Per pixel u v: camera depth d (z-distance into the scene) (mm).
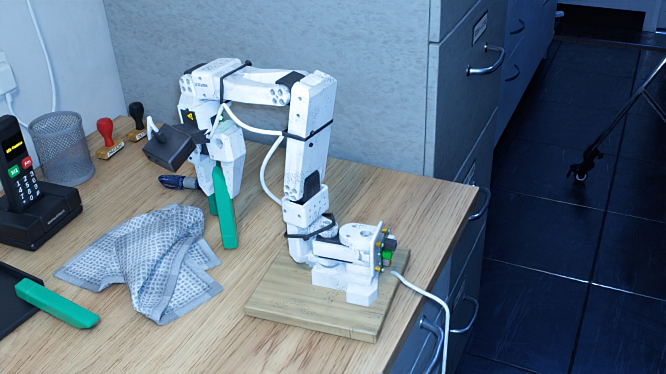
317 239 778
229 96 733
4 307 802
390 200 981
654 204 2237
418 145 1036
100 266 874
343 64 1022
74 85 1167
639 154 2521
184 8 1101
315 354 731
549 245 2077
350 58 1011
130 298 822
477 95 1235
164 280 831
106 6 1175
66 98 1157
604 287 1902
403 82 992
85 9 1154
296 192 747
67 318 776
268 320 779
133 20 1164
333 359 723
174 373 716
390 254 752
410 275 836
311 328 760
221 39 1100
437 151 1049
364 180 1032
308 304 776
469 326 1450
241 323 777
